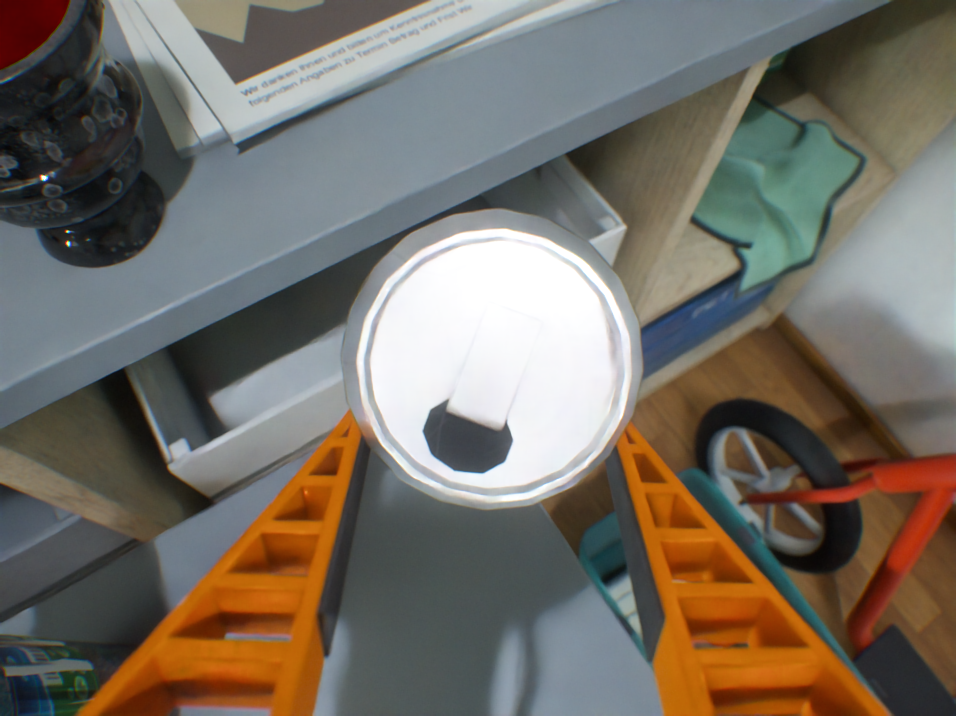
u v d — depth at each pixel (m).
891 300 1.052
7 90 0.186
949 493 0.734
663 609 0.107
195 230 0.294
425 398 0.133
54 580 0.520
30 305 0.275
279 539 0.120
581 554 0.851
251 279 0.292
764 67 0.425
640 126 0.541
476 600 0.334
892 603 1.097
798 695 0.103
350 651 0.322
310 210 0.301
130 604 0.327
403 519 0.350
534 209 0.728
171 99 0.320
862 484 0.822
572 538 1.127
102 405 0.490
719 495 0.876
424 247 0.131
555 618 0.332
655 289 0.795
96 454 0.423
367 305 0.134
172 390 0.626
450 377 0.133
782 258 0.840
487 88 0.338
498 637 0.327
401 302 0.132
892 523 1.156
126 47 0.343
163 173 0.307
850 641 1.069
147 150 0.313
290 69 0.314
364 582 0.336
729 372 1.272
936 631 1.079
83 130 0.221
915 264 0.981
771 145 0.899
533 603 0.334
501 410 0.132
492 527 0.350
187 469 0.496
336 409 0.559
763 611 0.111
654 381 1.193
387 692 0.314
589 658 0.324
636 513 0.127
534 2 0.345
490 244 0.131
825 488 0.864
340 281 0.777
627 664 0.323
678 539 0.121
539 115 0.331
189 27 0.325
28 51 0.246
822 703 0.100
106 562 0.548
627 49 0.355
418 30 0.329
